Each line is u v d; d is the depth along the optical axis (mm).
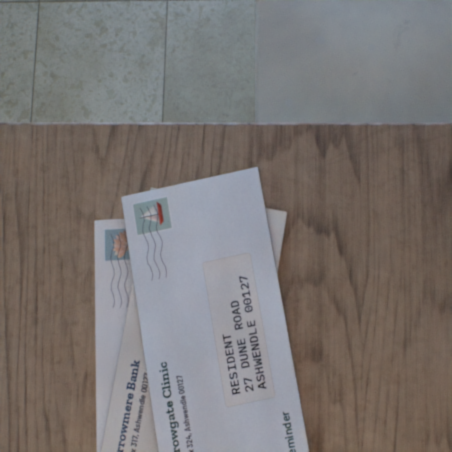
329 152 411
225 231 398
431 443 383
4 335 408
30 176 422
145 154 419
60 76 1244
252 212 398
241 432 381
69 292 409
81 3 1262
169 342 391
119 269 406
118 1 1258
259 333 388
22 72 1250
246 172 402
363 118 721
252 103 1212
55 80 1243
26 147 425
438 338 391
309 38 738
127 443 387
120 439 388
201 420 383
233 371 386
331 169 410
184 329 391
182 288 395
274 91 731
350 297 398
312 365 394
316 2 743
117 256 407
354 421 388
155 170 417
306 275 402
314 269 402
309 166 411
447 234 400
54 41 1255
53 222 416
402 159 408
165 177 416
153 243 400
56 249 414
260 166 413
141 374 392
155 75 1232
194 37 1238
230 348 388
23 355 406
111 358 398
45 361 404
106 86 1235
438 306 394
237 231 397
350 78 728
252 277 393
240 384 384
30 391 402
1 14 1270
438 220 401
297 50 736
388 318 395
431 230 401
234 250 396
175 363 389
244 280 393
